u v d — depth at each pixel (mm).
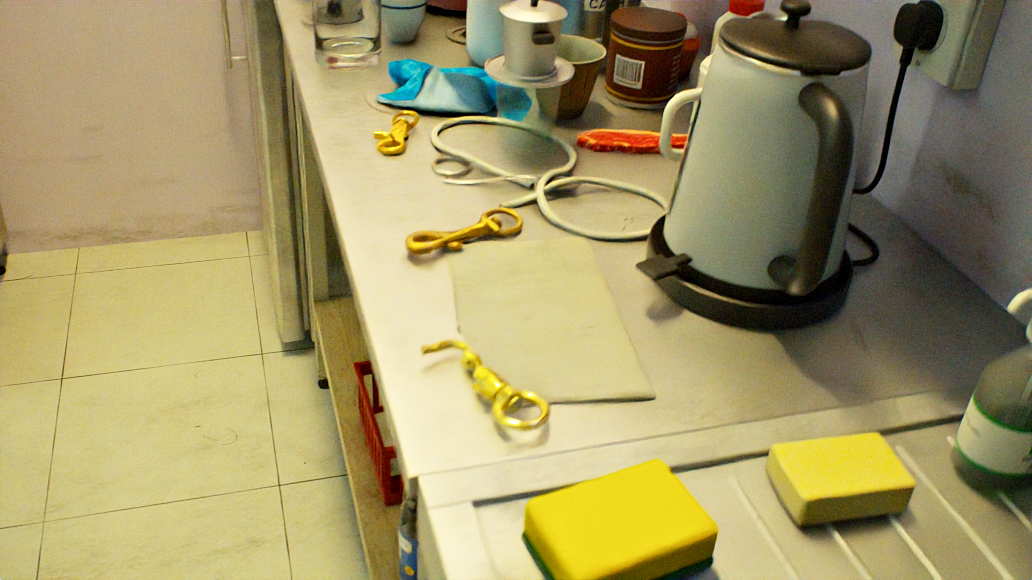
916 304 867
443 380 743
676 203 846
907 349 810
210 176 2419
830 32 774
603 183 1004
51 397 1964
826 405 744
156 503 1750
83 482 1780
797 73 731
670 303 846
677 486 621
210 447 1875
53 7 2105
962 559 632
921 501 674
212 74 2283
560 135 1113
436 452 678
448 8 1415
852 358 796
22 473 1789
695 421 721
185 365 2072
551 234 930
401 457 678
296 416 1962
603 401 733
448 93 1148
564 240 914
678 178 845
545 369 757
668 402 737
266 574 1636
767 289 813
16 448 1840
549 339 789
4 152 2243
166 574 1623
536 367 758
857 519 657
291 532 1714
